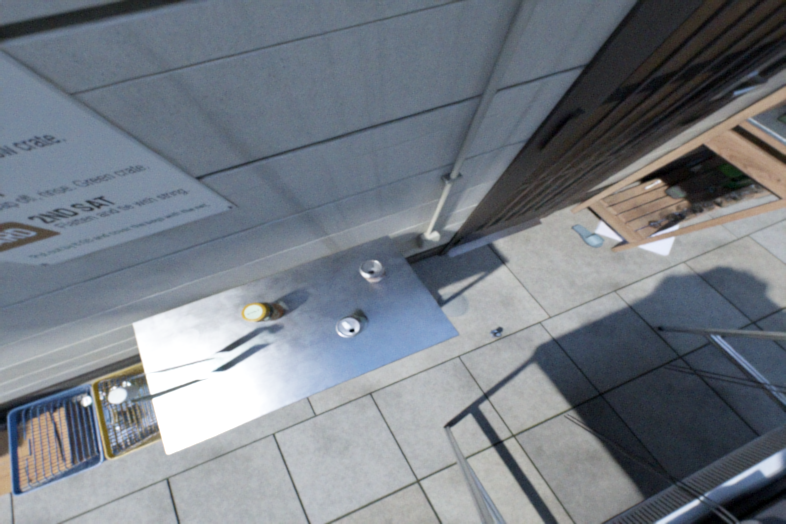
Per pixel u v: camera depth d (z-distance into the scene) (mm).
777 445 537
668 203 1367
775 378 1249
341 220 533
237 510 1095
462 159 438
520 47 275
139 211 294
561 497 1096
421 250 1176
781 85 767
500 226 1394
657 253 1492
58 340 594
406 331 597
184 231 369
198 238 400
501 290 1426
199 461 1160
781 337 917
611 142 699
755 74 599
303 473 1139
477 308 1392
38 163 205
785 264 1463
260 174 314
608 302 1394
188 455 1169
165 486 1129
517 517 1074
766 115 799
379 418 1212
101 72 168
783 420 1186
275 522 1079
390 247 675
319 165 339
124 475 1145
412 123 327
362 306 619
